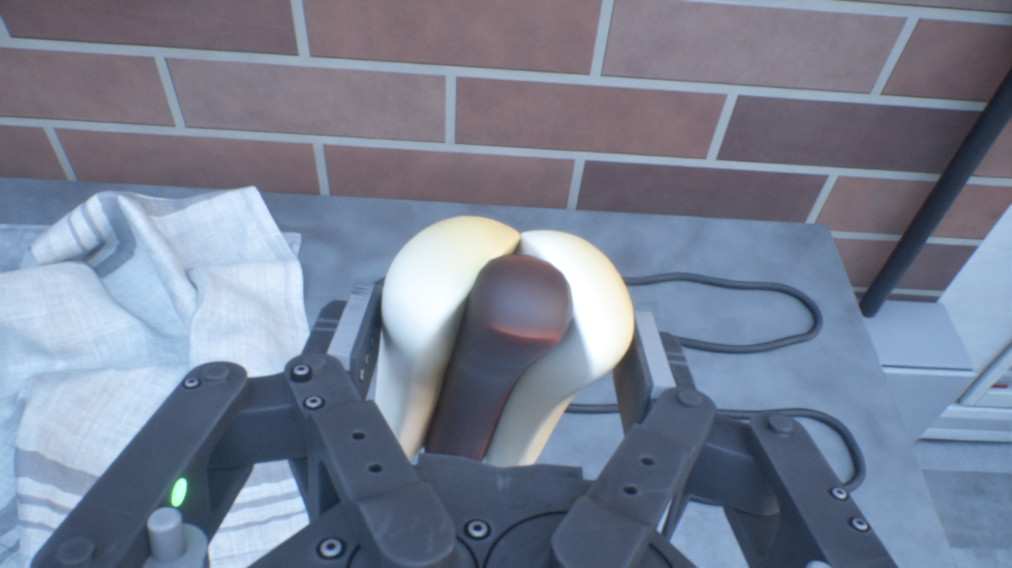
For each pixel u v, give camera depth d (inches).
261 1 21.64
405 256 7.01
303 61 23.10
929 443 57.41
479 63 23.10
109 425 18.23
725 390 21.01
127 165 26.24
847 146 25.35
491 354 6.88
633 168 26.15
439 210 24.91
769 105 24.15
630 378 7.36
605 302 6.87
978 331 48.36
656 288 23.33
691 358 21.66
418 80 23.58
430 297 6.61
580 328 6.71
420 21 22.07
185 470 5.12
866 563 5.00
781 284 23.46
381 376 9.24
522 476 5.45
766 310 23.05
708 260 24.28
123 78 23.60
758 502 6.33
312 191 27.07
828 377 21.55
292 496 18.01
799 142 25.24
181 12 21.92
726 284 23.37
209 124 24.90
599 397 20.57
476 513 5.08
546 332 6.21
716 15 21.85
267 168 26.29
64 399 17.54
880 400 21.16
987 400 53.52
